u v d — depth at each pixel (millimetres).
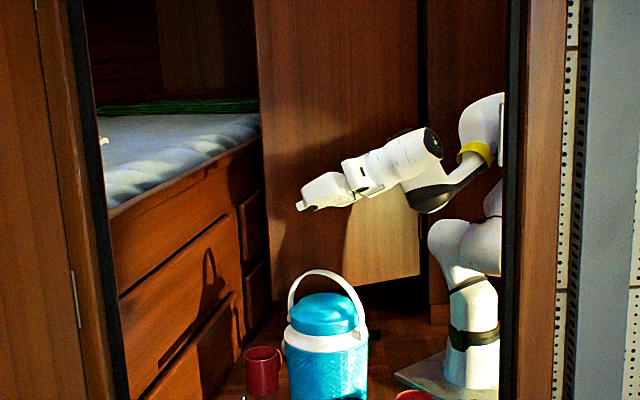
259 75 1660
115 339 866
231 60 3030
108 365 859
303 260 1806
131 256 1190
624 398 876
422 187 1374
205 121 2082
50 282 700
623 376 869
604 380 823
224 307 1638
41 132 685
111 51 2577
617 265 789
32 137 670
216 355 1572
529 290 823
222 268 1615
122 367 877
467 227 1529
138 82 2803
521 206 805
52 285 704
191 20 2988
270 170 1721
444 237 1553
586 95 748
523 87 776
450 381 1591
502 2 1749
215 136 1770
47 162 695
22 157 654
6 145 630
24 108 657
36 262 676
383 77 1781
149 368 1217
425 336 1884
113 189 1206
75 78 787
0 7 622
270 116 1692
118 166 1310
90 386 849
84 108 796
